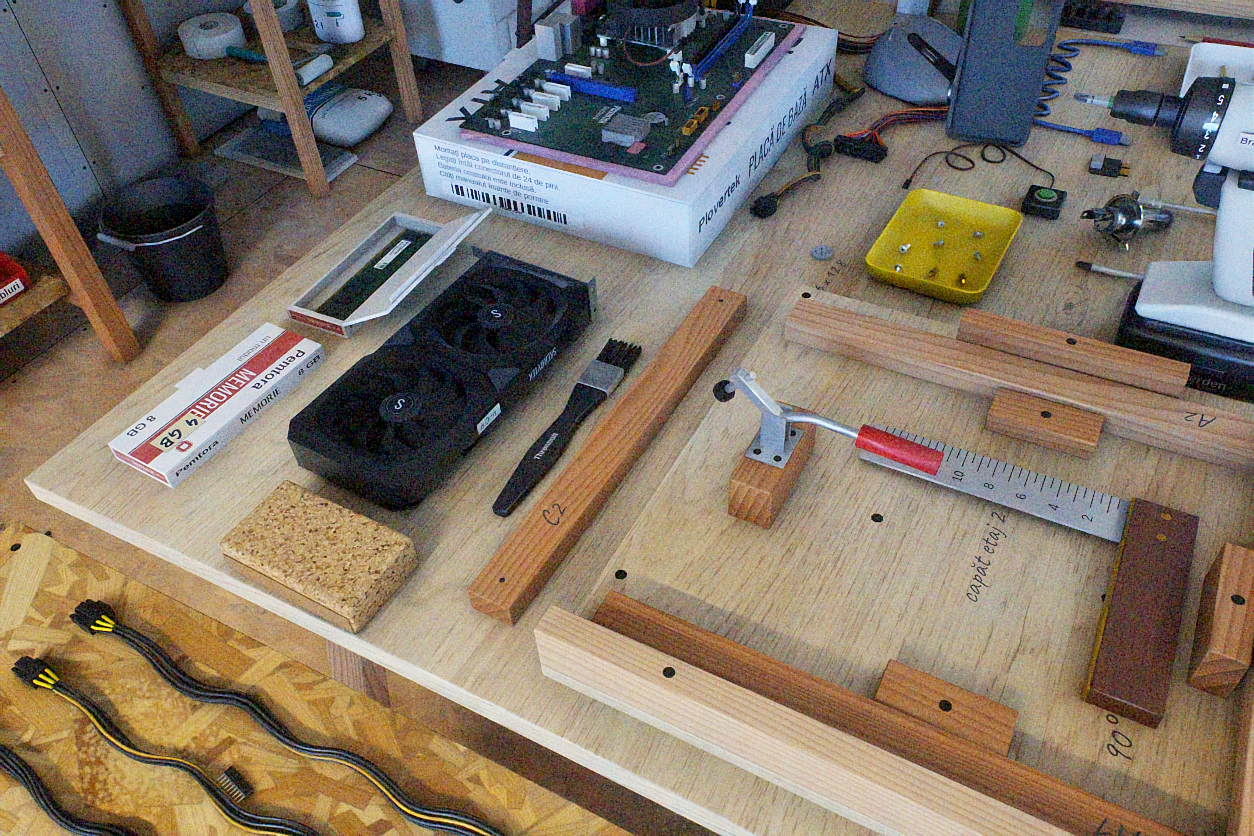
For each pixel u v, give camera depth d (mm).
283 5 2531
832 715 537
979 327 731
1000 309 816
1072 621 594
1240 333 701
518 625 624
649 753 561
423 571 657
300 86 2326
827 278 856
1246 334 699
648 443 725
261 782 582
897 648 586
